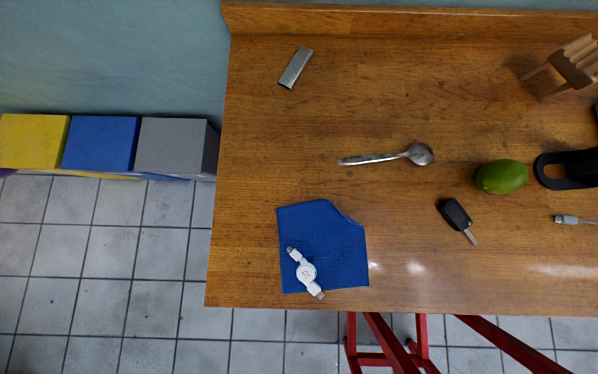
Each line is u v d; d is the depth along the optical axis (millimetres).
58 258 1008
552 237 307
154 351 940
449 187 319
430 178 322
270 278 296
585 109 343
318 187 319
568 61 289
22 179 1075
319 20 333
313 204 310
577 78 290
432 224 310
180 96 606
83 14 348
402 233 307
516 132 335
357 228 305
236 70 353
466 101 344
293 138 332
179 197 1062
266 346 946
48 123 702
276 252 302
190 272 999
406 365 396
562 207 315
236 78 350
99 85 560
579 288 295
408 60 357
